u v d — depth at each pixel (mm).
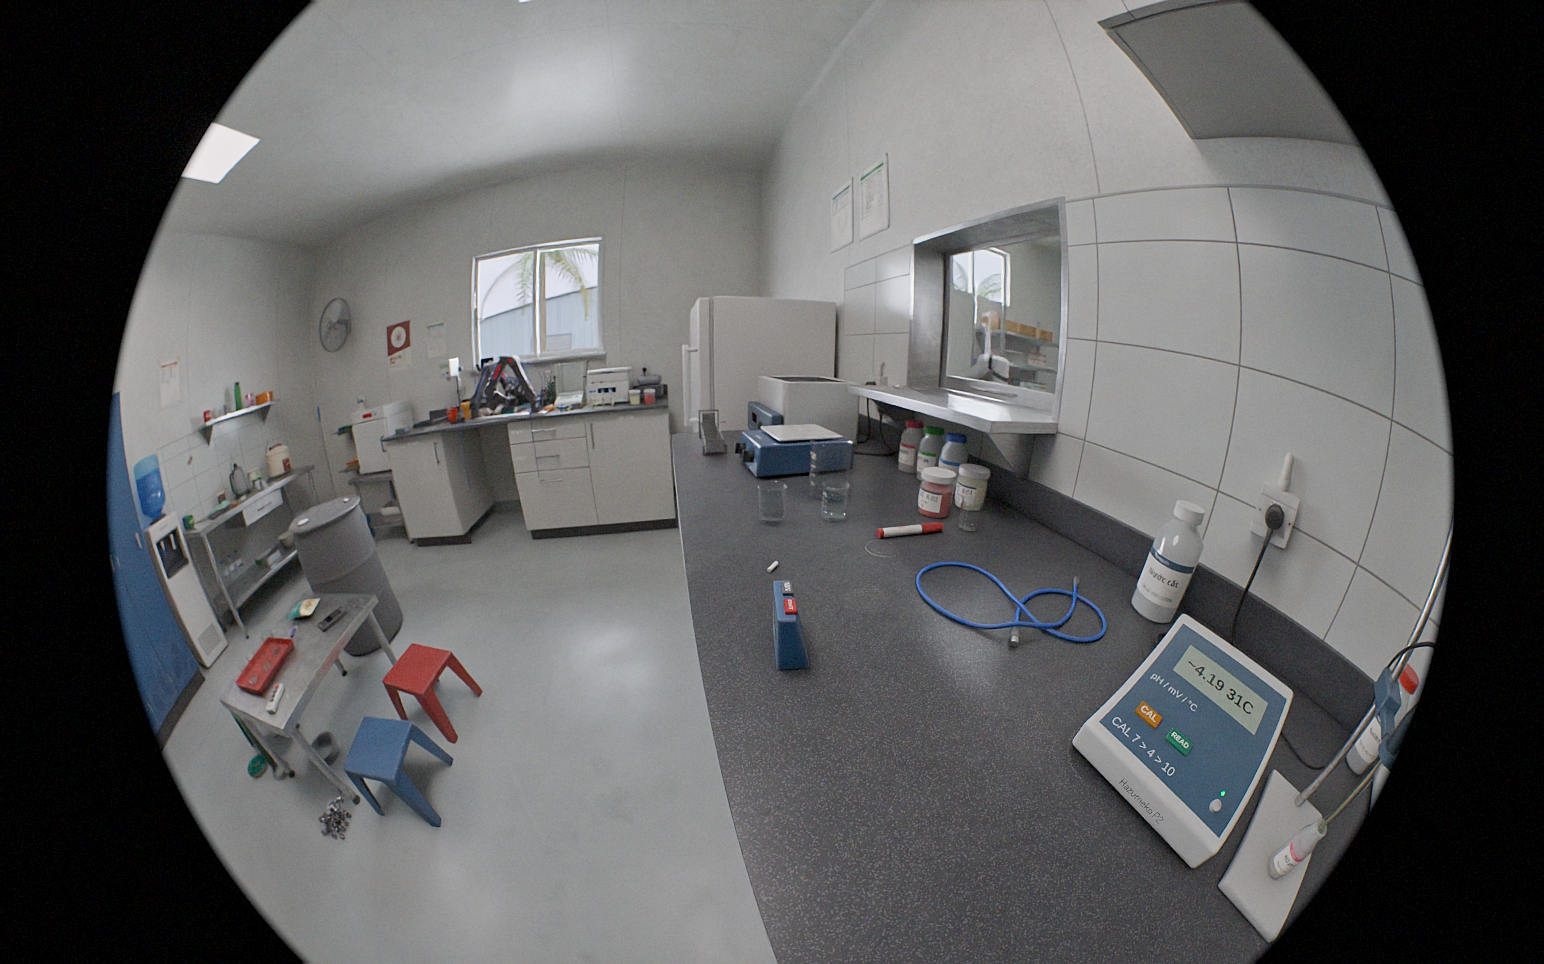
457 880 408
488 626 1524
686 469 1045
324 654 578
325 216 995
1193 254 293
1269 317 194
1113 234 432
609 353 2751
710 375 1538
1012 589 503
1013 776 230
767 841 201
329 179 690
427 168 1306
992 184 674
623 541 2499
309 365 1655
